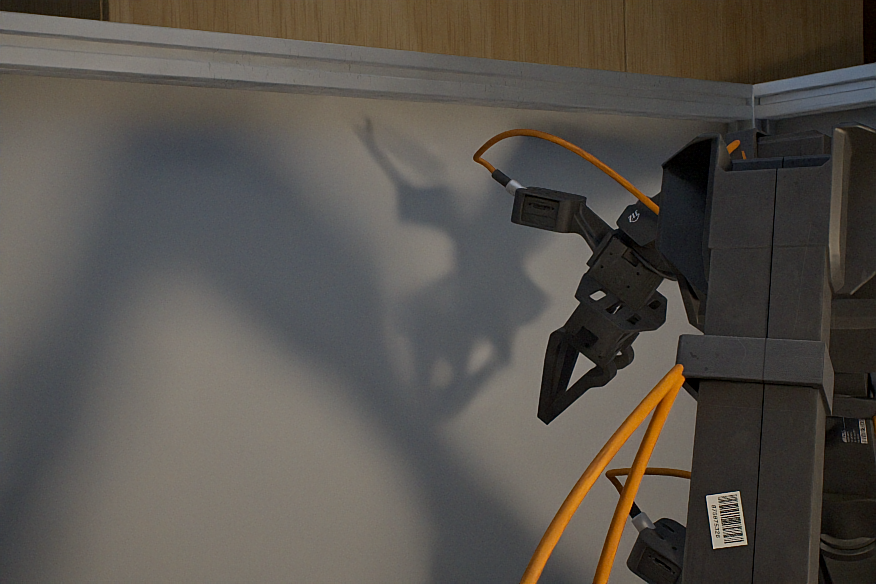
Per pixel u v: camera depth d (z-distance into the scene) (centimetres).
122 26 87.3
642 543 71.8
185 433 94.8
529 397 115.9
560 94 112.6
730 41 149.5
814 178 40.3
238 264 97.4
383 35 119.8
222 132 96.4
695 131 129.4
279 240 99.6
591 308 76.0
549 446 117.5
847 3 163.0
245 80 93.2
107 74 87.5
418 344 108.1
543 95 111.3
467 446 111.5
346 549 103.8
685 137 128.5
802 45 157.6
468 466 111.6
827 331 39.5
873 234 40.7
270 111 98.9
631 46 139.6
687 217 44.2
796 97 125.1
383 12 119.7
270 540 99.4
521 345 115.3
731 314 39.7
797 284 39.1
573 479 119.5
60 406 88.9
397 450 106.9
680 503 128.7
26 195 87.2
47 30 84.1
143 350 92.7
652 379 126.0
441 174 109.4
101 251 90.6
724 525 36.9
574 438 119.5
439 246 109.3
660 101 120.5
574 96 113.6
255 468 98.5
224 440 96.8
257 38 93.8
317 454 102.0
